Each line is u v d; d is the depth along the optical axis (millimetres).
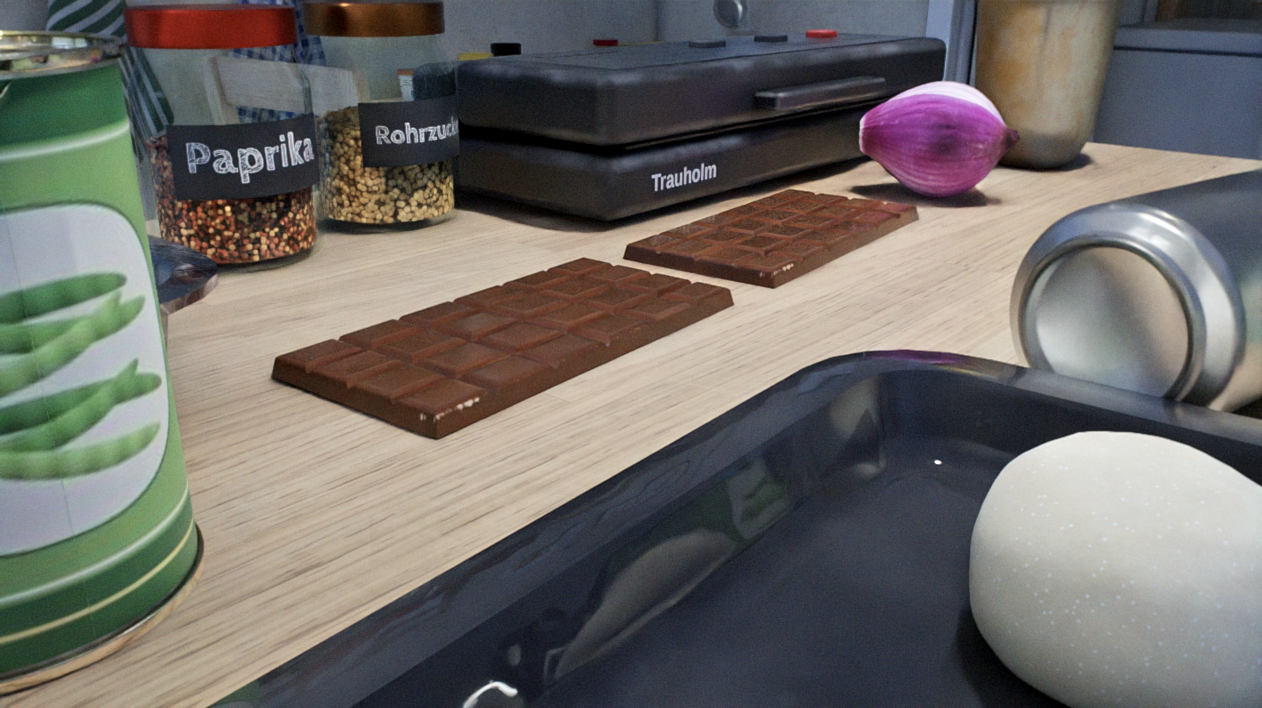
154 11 401
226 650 201
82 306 182
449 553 234
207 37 405
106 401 190
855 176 649
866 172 661
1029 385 270
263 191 429
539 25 2708
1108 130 3322
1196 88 3128
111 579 197
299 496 258
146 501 203
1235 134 3093
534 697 178
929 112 550
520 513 251
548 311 376
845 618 210
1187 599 167
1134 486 182
